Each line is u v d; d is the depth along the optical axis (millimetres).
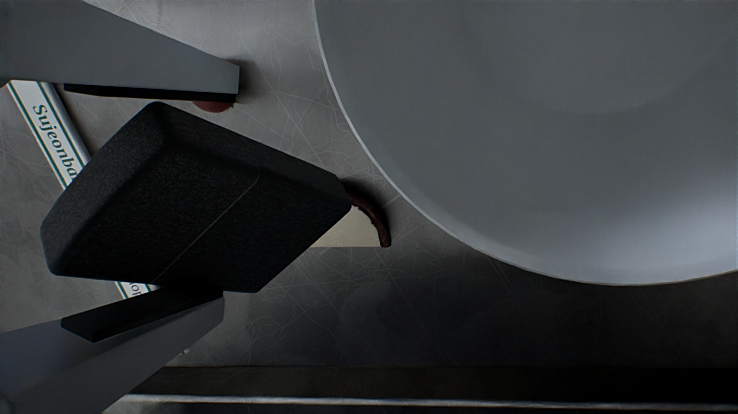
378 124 197
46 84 301
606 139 234
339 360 333
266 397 354
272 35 278
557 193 223
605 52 233
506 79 243
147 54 95
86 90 94
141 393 373
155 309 112
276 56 281
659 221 207
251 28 278
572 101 242
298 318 329
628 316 294
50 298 355
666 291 286
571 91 241
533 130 238
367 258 308
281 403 351
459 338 315
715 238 193
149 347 108
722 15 222
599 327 298
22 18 75
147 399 370
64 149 312
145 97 100
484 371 352
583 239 206
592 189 224
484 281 301
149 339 107
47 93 302
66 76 82
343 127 287
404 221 298
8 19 70
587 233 208
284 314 329
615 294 291
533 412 322
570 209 218
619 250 200
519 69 241
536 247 201
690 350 294
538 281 296
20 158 326
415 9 221
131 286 334
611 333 298
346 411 344
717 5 221
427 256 302
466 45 238
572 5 230
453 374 353
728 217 196
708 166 213
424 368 362
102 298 348
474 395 332
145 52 95
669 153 222
